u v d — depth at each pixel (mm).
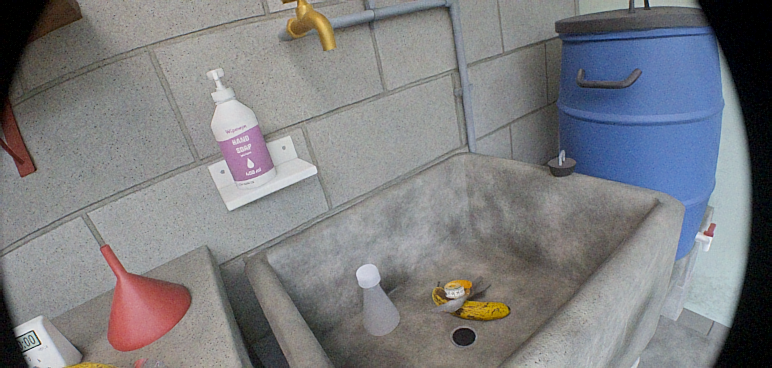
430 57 766
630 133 638
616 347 424
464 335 657
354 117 703
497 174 759
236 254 645
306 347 403
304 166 582
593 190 573
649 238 414
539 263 759
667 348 959
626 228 542
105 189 499
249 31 555
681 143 596
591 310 348
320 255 689
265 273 575
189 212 580
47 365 324
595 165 730
